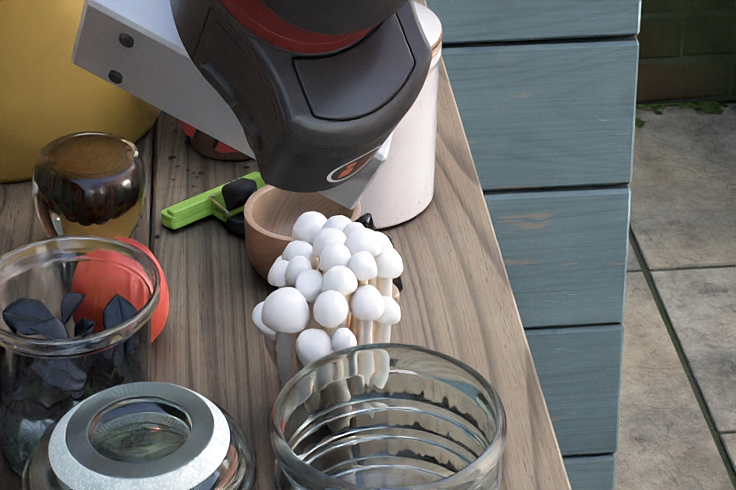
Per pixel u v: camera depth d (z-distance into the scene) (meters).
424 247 1.123
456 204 1.171
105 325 0.939
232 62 0.633
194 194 1.181
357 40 0.624
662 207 3.307
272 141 0.631
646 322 2.973
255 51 0.614
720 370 2.854
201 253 1.116
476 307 1.063
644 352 2.897
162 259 1.109
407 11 0.633
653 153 3.491
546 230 1.798
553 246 1.805
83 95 1.185
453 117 1.280
